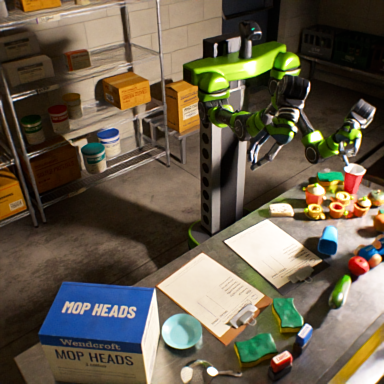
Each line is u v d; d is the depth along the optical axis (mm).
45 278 2652
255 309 1286
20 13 2597
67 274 2673
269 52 1962
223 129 2181
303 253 1481
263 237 1558
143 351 998
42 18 2469
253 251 1498
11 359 2186
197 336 1208
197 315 1277
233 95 2111
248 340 1174
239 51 1904
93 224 3080
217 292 1348
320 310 1281
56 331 1013
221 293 1344
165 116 3427
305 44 4800
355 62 4411
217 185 2357
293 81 1184
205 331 1233
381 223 1526
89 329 1015
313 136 1966
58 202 3323
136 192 3399
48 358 1063
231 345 1191
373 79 4738
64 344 1018
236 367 1135
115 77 3419
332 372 1008
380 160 2000
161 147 3703
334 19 4828
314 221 1629
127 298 1090
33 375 1137
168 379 1114
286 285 1363
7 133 2632
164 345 1199
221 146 2229
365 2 4479
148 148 3648
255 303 1307
